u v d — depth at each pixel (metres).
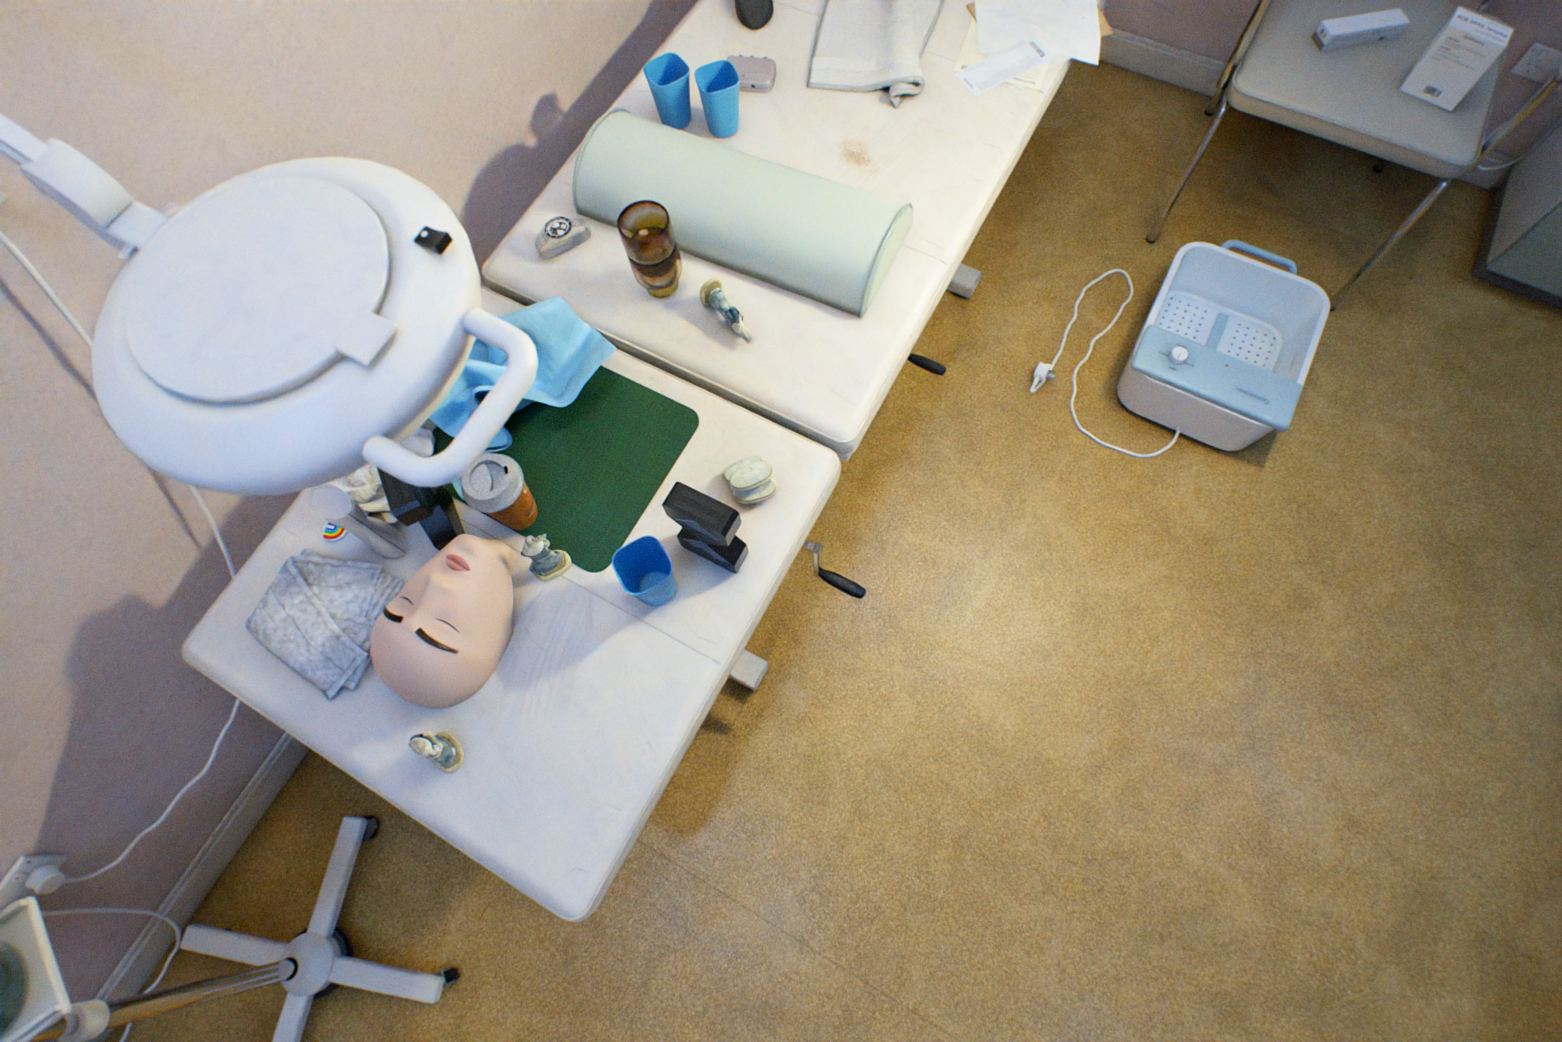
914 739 1.561
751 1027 1.397
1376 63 1.531
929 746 1.555
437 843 1.540
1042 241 1.977
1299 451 1.734
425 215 0.413
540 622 1.028
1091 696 1.571
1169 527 1.688
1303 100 1.516
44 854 1.169
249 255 0.393
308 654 0.998
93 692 1.129
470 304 0.406
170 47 0.861
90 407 0.955
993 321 1.900
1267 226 1.956
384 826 1.558
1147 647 1.599
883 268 1.147
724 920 1.463
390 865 1.530
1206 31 2.003
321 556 1.064
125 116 0.852
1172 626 1.611
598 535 1.066
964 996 1.396
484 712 0.989
